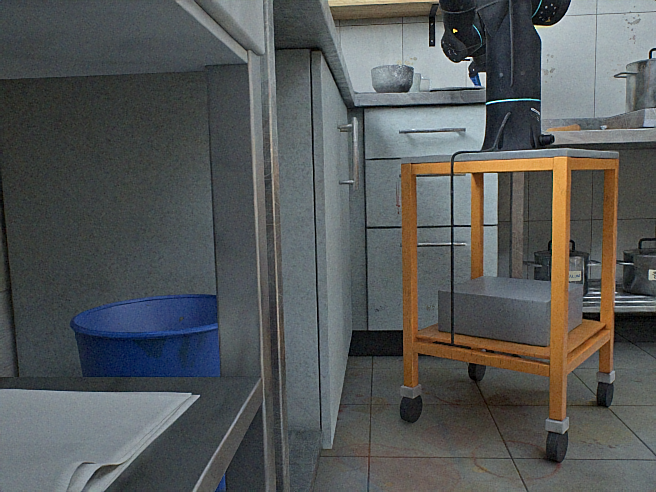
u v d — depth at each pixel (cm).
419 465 124.6
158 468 32.5
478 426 143.1
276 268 64.8
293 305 106.9
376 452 131.0
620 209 241.7
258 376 47.5
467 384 172.2
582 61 236.2
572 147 202.8
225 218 46.2
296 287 106.5
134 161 106.1
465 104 185.8
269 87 62.6
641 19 232.7
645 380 171.7
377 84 193.3
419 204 188.5
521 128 136.1
